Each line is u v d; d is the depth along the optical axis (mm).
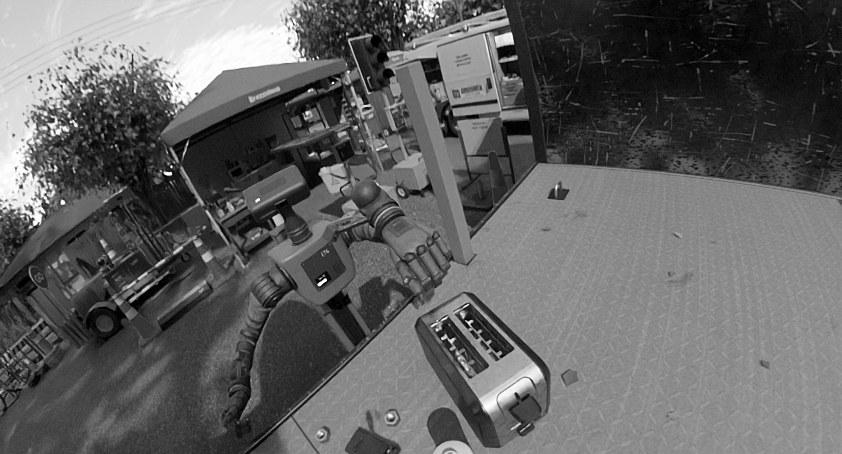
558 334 598
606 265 706
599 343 536
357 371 694
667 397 376
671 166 922
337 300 1161
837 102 314
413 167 3574
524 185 1235
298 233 853
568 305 653
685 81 720
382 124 8334
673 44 681
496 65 4359
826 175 429
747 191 663
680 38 651
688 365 399
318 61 4220
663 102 822
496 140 3120
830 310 260
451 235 893
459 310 551
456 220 849
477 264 905
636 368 453
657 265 629
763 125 569
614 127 1024
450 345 584
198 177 5422
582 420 421
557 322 626
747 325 380
